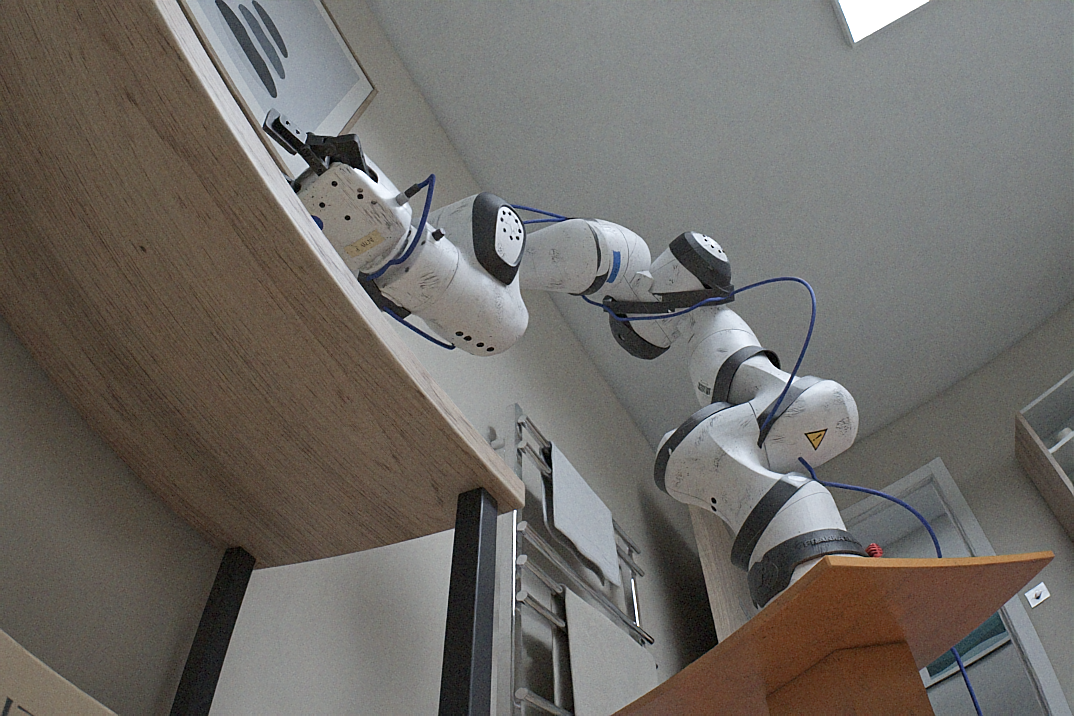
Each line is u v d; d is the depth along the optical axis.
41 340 0.461
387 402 0.469
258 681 0.469
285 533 0.528
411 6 2.083
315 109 1.350
